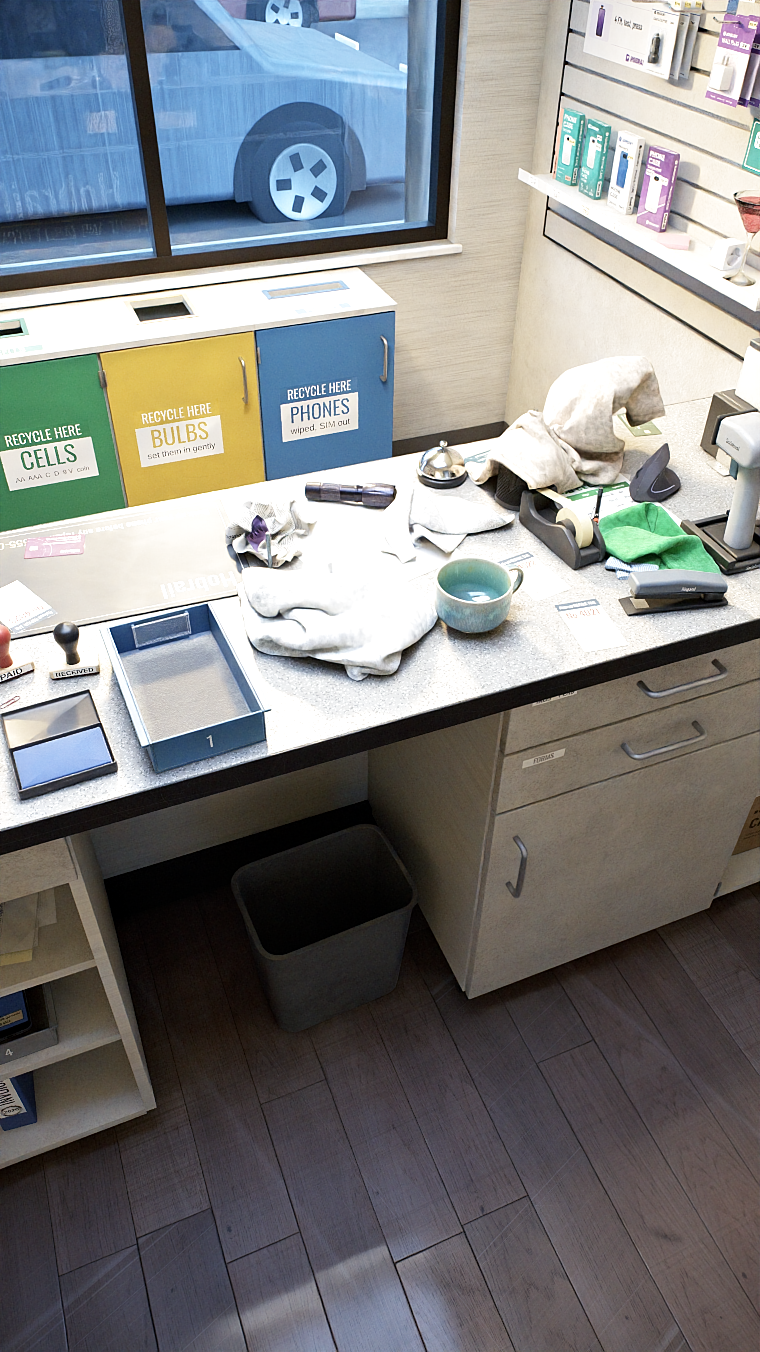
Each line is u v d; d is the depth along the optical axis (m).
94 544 1.435
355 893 1.931
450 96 2.770
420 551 1.440
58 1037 1.466
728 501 1.563
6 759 1.111
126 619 1.308
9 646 1.192
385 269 2.970
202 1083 1.759
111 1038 1.473
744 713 1.533
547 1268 1.544
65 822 1.062
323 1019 1.843
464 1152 1.677
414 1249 1.562
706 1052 1.821
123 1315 1.486
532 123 2.860
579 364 2.964
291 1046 1.815
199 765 1.109
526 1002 1.891
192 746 1.095
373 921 1.664
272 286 2.788
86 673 1.217
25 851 1.109
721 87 1.979
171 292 2.739
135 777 1.094
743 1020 1.871
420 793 1.752
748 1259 1.559
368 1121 1.714
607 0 2.413
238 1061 1.792
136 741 1.136
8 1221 1.582
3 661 1.198
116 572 1.383
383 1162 1.662
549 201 2.868
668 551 1.419
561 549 1.420
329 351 2.718
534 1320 1.490
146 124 2.518
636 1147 1.688
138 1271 1.531
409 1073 1.781
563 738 1.388
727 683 1.458
